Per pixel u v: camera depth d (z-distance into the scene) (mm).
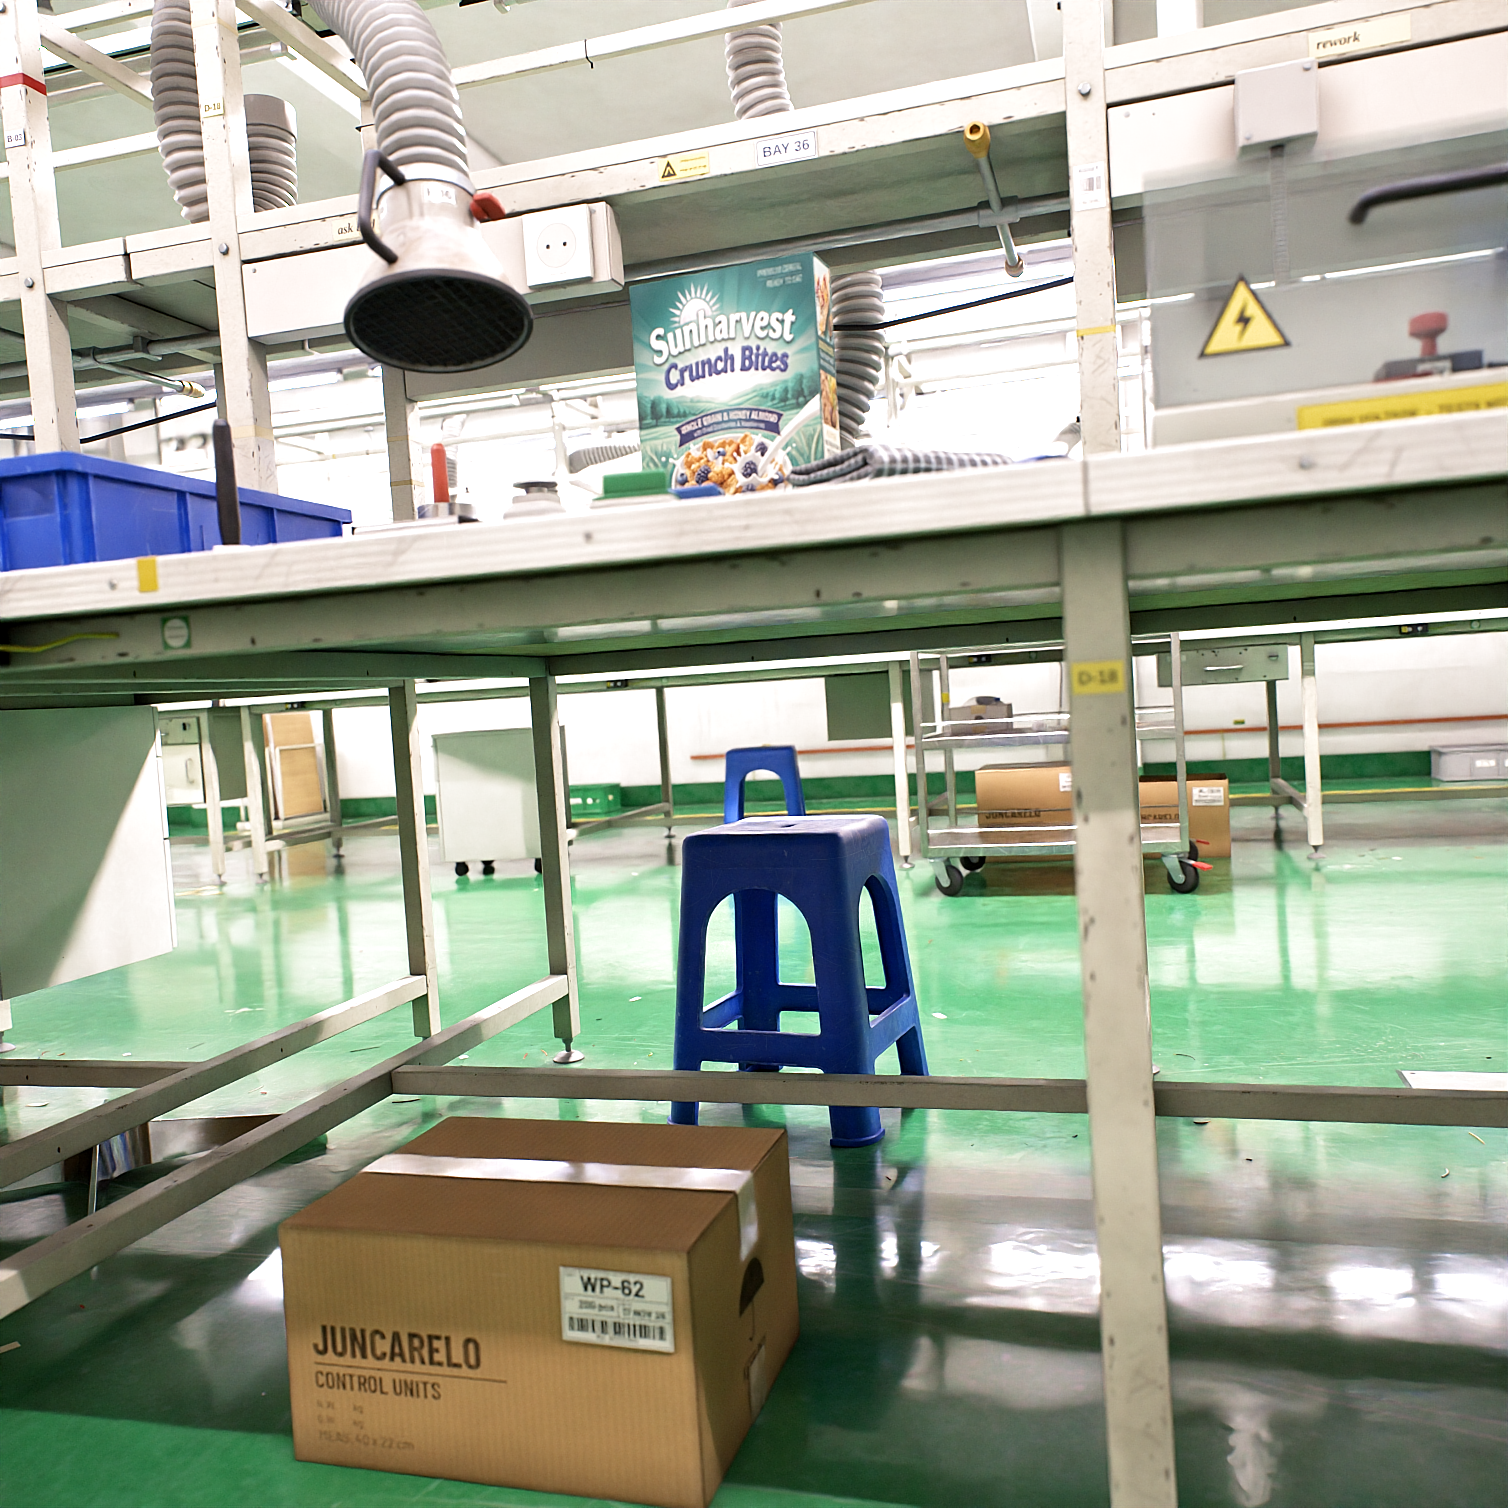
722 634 2036
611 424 5353
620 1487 1105
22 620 1062
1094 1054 843
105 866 2561
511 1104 2230
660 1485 1094
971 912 3789
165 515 1275
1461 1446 1116
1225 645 4458
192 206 1832
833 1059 1931
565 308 1922
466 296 1273
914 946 3350
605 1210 1171
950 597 1498
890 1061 2339
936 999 2775
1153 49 1333
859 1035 1936
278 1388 1334
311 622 995
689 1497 1087
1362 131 1283
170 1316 1515
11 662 1075
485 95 5926
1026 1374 1266
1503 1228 1525
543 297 1554
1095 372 1365
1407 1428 1146
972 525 790
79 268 1711
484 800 5335
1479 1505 1040
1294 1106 1533
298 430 5509
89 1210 1752
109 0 4466
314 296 1615
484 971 3384
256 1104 2332
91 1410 1319
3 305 1761
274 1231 1744
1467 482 769
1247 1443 1136
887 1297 1441
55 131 6049
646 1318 1086
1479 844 4501
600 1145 1342
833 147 1429
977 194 1672
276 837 6016
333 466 8843
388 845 6889
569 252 1509
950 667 5991
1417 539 781
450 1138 1398
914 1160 1847
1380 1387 1211
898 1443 1166
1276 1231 1549
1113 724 827
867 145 1419
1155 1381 845
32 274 1728
